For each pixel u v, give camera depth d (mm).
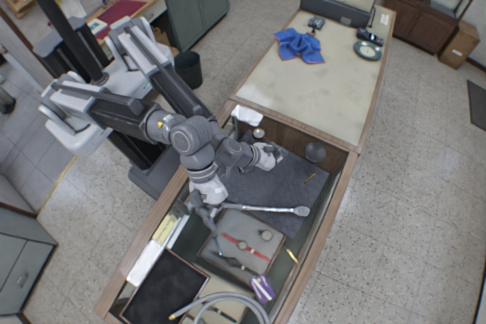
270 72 1087
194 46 2523
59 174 1912
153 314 679
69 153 2001
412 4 2077
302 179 863
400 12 2244
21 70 1896
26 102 2344
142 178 1595
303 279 728
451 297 1400
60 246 1639
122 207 1779
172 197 851
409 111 2106
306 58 1110
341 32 1225
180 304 695
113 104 515
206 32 2612
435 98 2184
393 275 1516
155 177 1595
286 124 967
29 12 1059
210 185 490
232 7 2858
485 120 2064
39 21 1151
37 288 1483
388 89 2221
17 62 1673
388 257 1573
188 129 423
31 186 1866
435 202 1724
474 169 1832
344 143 927
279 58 1128
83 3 1375
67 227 1707
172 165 1629
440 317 1349
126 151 1340
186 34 2256
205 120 459
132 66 860
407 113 2096
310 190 845
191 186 507
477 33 1974
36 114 2243
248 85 1056
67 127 710
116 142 1234
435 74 2340
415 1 2032
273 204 829
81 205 1787
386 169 1860
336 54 1142
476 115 2092
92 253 1625
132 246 778
